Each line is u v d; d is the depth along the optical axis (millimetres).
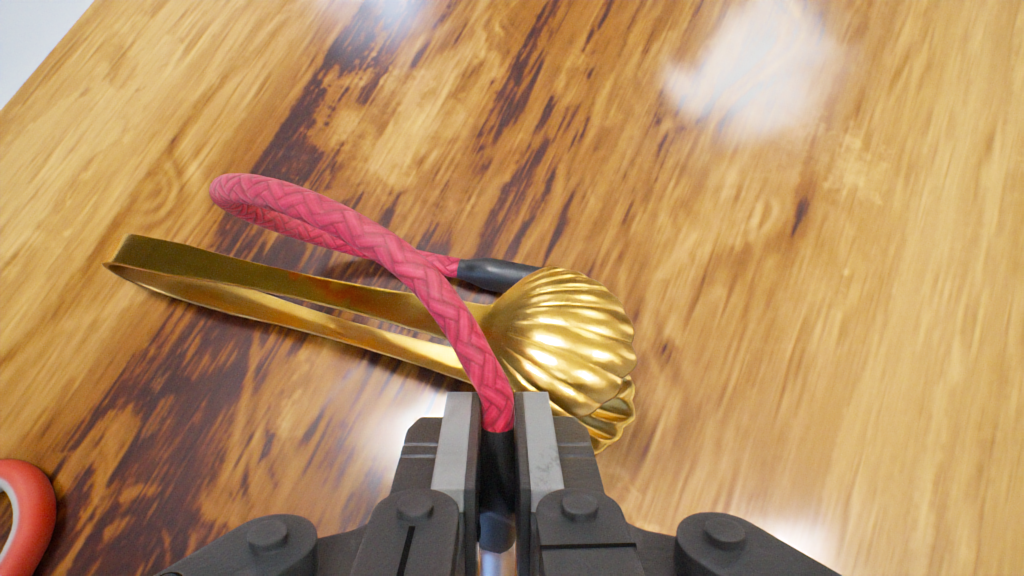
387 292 165
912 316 203
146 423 203
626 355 145
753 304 207
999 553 178
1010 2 245
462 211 225
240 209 169
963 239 212
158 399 206
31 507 185
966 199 217
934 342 200
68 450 201
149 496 195
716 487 188
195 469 197
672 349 203
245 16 262
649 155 229
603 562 83
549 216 222
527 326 147
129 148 242
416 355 203
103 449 201
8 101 253
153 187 235
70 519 194
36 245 229
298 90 247
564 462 114
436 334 157
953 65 236
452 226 223
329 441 198
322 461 196
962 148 224
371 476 194
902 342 200
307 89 247
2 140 246
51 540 192
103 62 257
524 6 257
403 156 234
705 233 217
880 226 215
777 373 199
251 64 253
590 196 224
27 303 221
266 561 82
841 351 200
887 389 196
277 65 252
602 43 248
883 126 229
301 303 215
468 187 228
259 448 199
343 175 233
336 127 240
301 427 200
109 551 190
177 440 201
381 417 200
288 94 247
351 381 205
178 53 257
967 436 189
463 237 221
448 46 251
